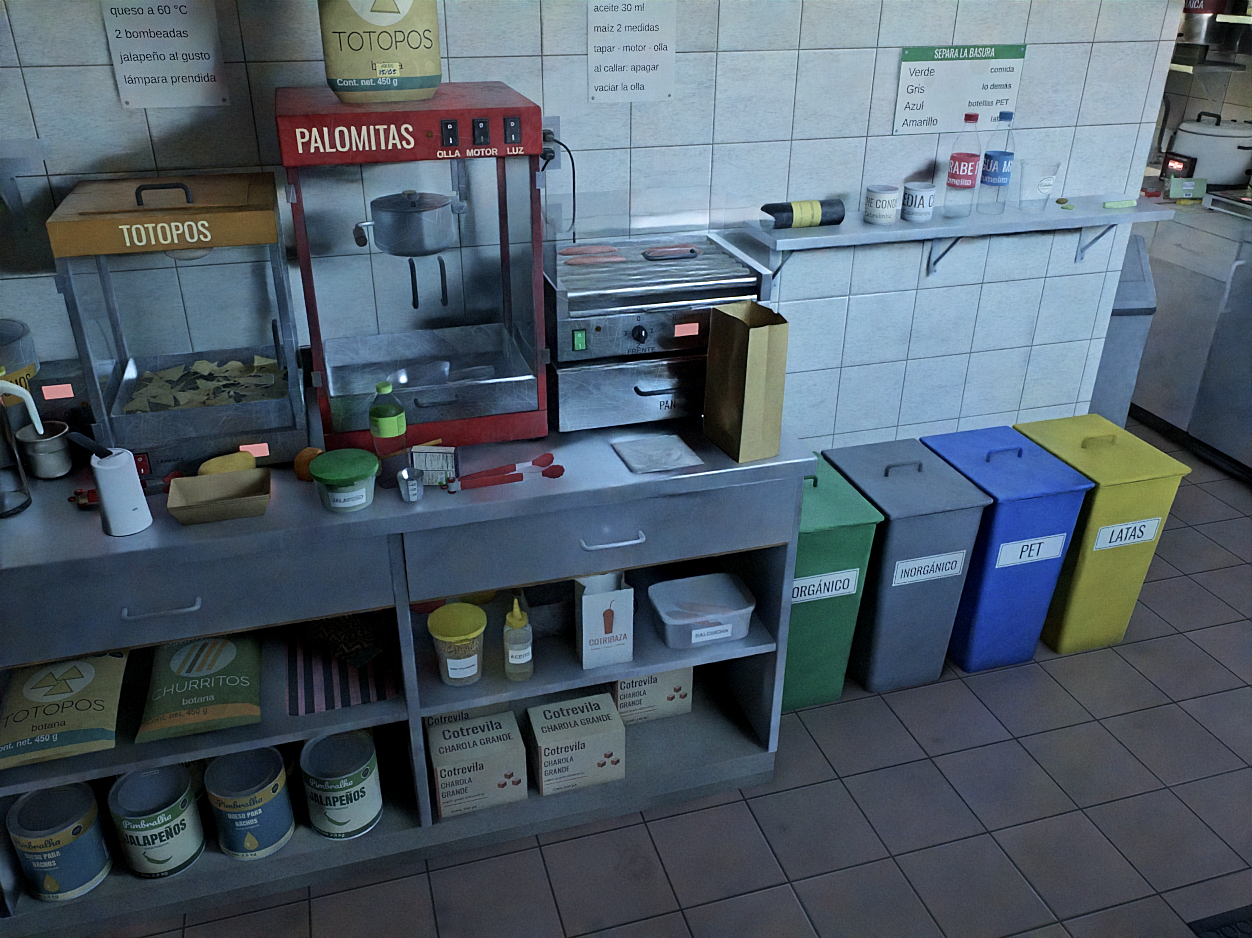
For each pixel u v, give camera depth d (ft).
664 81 7.493
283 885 7.192
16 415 6.408
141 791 6.847
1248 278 12.123
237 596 6.020
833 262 8.576
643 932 6.945
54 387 6.493
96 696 6.656
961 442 9.349
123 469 5.678
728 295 7.101
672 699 8.306
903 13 7.804
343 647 7.334
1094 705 9.038
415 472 6.231
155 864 6.837
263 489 6.218
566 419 6.918
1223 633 9.993
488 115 5.877
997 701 9.075
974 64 8.137
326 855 7.185
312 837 7.237
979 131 8.431
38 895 6.739
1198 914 7.110
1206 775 8.292
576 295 6.690
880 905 7.153
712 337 6.709
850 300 8.786
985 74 8.203
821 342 8.888
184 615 5.976
